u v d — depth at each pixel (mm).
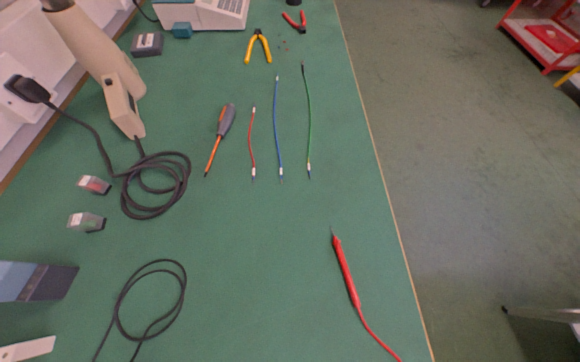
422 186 1275
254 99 485
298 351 257
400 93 1704
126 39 610
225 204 354
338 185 374
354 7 2469
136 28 642
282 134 432
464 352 880
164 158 381
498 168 1345
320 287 292
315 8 718
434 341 898
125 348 257
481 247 1096
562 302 974
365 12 2408
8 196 358
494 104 1647
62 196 359
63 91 488
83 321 271
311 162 398
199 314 276
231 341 262
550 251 1088
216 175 382
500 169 1341
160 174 382
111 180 375
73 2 353
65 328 267
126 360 252
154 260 308
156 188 368
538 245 1103
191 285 292
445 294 987
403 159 1375
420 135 1480
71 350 256
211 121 449
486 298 980
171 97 487
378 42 2089
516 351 883
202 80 519
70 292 287
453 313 949
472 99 1674
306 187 371
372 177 382
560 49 1722
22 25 374
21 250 314
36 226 333
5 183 374
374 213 348
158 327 268
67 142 418
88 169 387
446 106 1631
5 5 390
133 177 379
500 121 1555
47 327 267
